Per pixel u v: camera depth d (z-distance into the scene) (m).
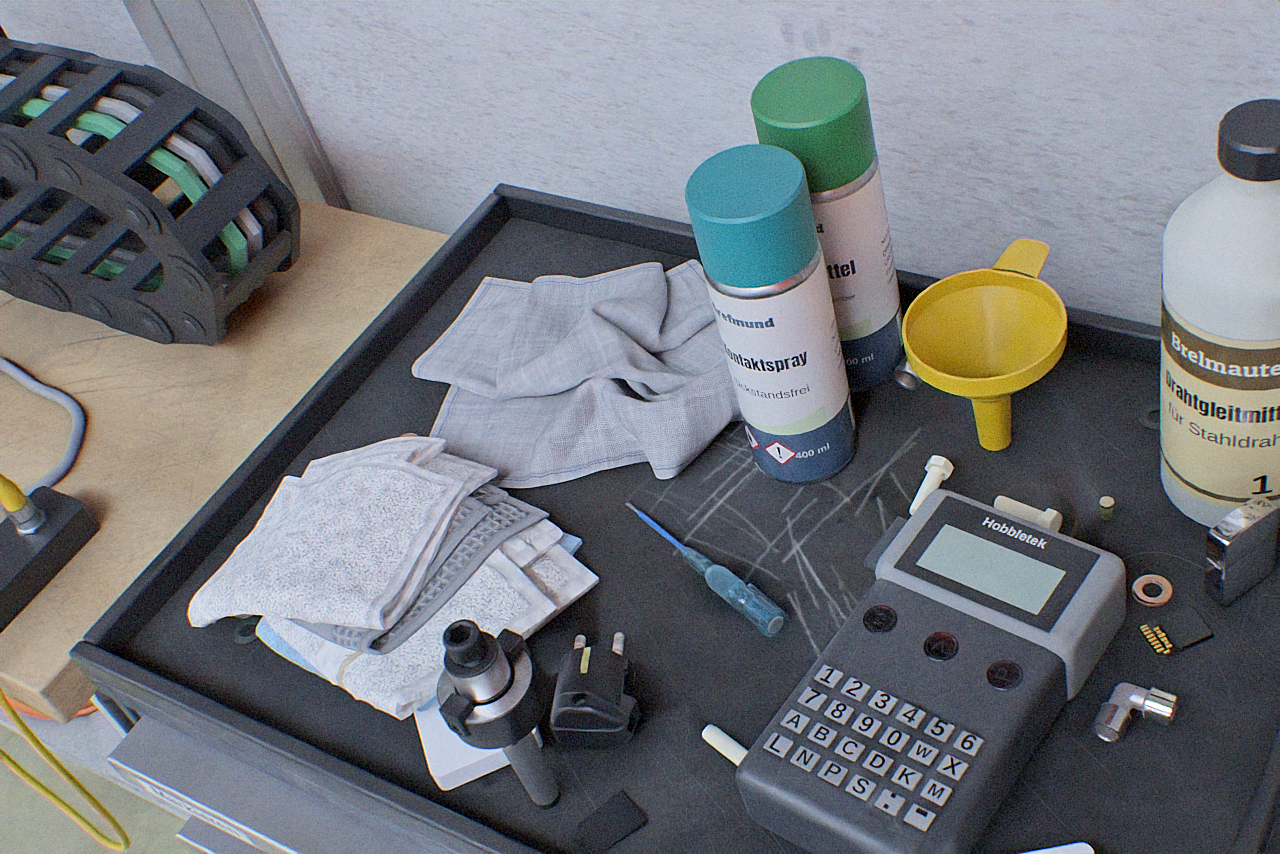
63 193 1.340
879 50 1.002
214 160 1.136
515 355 1.041
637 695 0.862
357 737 0.880
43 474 1.161
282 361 1.194
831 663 0.792
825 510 0.924
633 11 1.089
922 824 0.720
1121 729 0.775
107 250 1.264
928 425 0.954
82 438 1.180
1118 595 0.799
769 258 0.812
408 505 0.922
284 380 1.179
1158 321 1.050
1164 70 0.905
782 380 0.874
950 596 0.800
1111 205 0.998
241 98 1.387
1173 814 0.753
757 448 0.932
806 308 0.844
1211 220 0.737
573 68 1.163
